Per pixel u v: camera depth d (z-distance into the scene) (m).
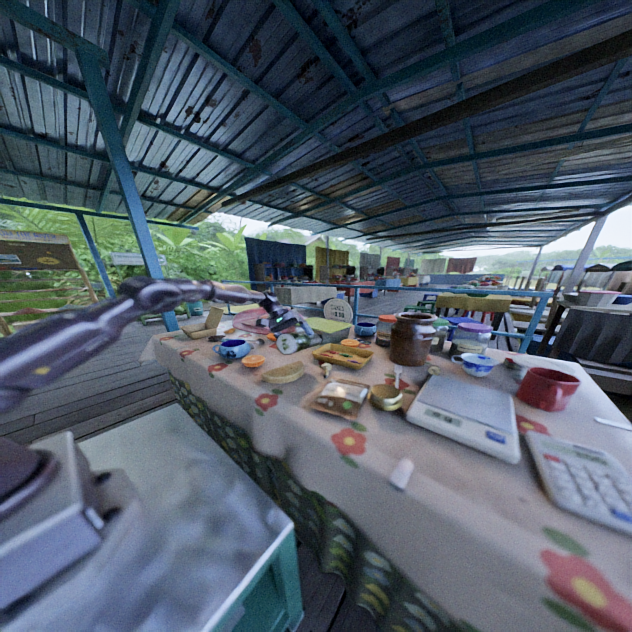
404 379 0.595
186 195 3.237
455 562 0.264
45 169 2.355
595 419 0.431
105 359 2.259
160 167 2.517
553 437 0.365
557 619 0.210
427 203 4.141
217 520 0.358
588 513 0.256
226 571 0.297
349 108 1.726
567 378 0.465
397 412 0.457
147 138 2.023
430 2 1.105
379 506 0.329
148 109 1.715
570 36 1.212
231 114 1.826
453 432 0.371
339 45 1.358
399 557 0.319
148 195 3.140
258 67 1.455
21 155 2.110
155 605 0.267
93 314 0.294
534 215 4.340
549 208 4.190
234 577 0.291
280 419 0.460
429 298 7.031
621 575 0.211
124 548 0.323
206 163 2.519
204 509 0.375
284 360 0.731
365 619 0.558
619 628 0.184
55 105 1.615
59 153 2.124
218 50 1.333
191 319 4.164
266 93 1.634
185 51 1.328
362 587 0.482
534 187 3.229
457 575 0.265
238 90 1.614
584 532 0.246
